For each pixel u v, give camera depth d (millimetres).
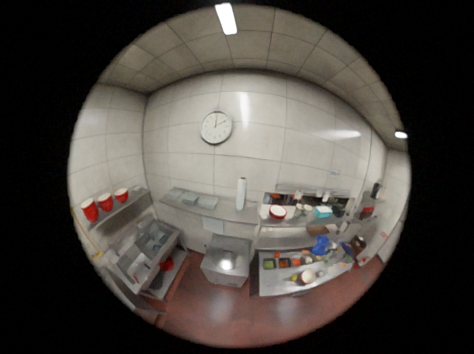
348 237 987
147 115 765
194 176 921
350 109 456
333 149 663
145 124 806
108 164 407
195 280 890
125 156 646
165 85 634
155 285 441
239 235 1096
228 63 483
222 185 911
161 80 511
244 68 549
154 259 556
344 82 231
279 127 700
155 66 272
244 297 713
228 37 190
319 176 766
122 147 575
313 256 728
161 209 1181
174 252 1170
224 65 509
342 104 474
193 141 818
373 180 591
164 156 902
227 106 694
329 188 782
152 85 523
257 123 715
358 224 866
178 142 836
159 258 600
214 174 888
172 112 743
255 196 905
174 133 811
